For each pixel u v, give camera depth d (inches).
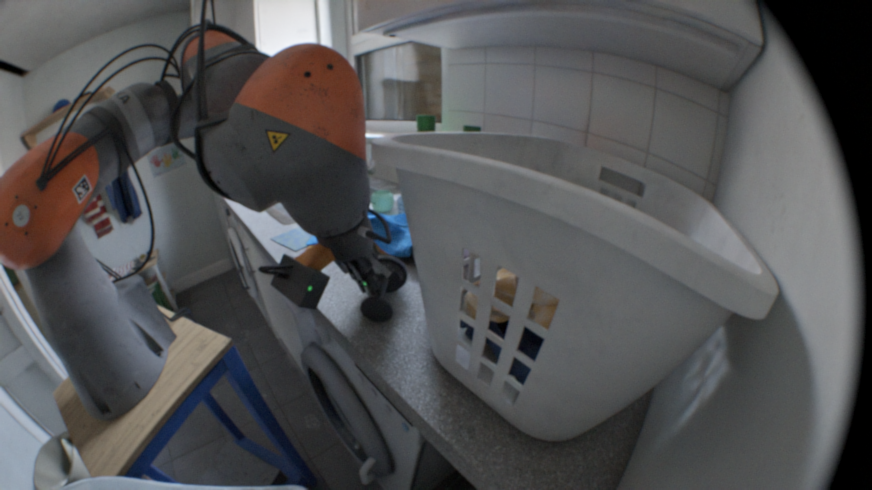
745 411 2.28
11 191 4.51
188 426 46.89
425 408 12.52
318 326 24.01
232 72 9.50
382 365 14.73
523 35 14.63
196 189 75.44
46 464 19.90
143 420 13.26
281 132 7.37
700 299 3.11
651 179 13.70
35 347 22.15
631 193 15.61
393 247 23.02
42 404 24.26
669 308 3.78
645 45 7.05
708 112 7.07
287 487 10.01
